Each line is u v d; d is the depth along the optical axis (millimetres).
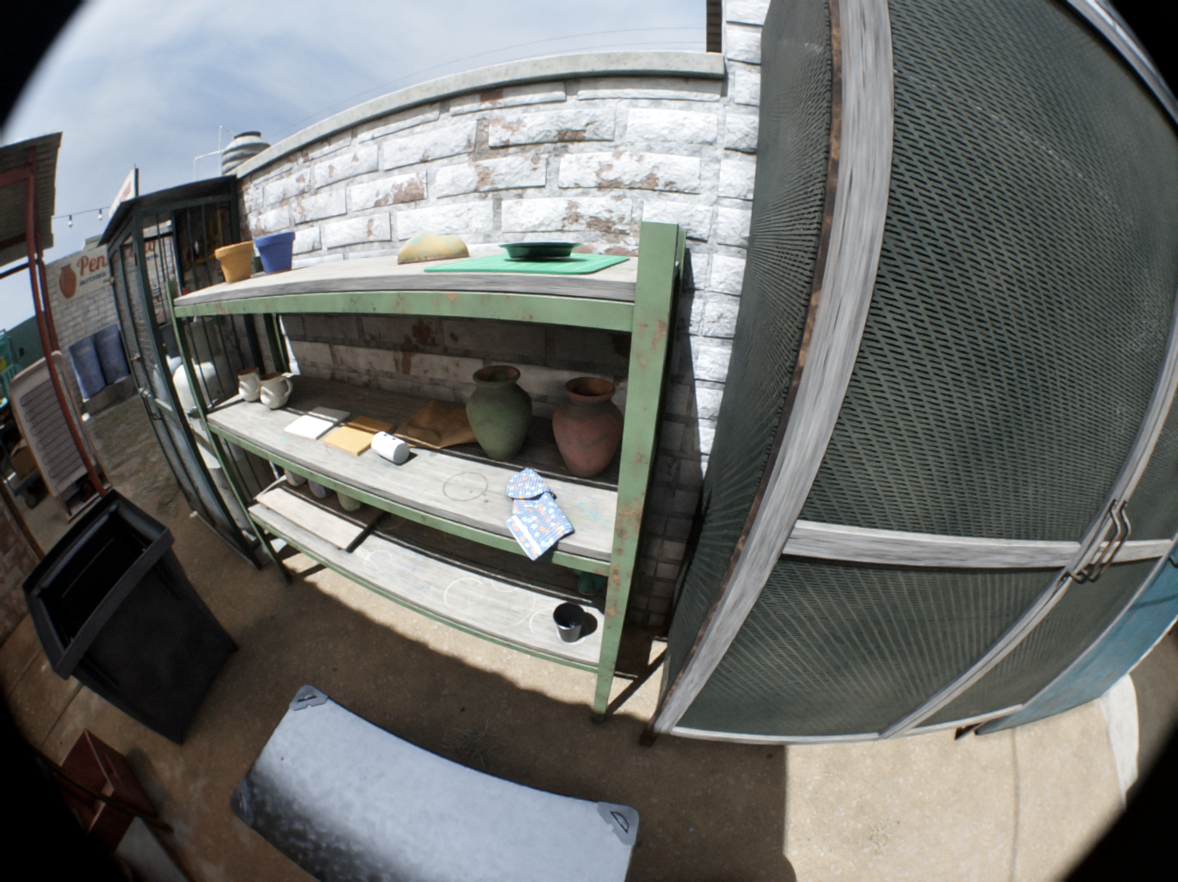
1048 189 126
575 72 534
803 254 285
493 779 508
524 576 919
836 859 408
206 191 809
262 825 250
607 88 551
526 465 718
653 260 334
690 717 597
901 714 480
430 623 1153
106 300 2134
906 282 218
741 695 521
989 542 272
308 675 858
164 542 590
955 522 284
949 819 355
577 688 997
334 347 1009
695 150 577
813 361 257
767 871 436
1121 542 156
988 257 180
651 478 902
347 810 369
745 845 522
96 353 2027
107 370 2220
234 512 1182
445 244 568
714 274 673
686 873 472
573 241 714
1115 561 194
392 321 907
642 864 506
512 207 705
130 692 319
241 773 460
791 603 386
